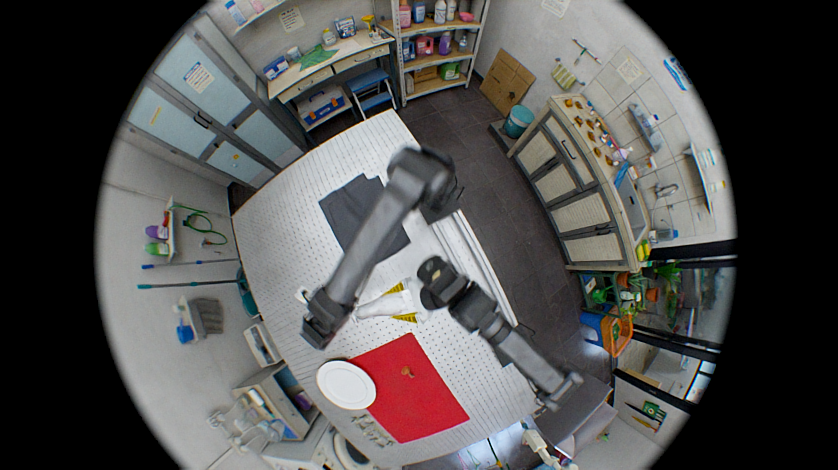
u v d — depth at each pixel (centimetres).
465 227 68.4
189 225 91.3
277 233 72.1
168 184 66.6
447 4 65.0
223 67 36.2
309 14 52.0
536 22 57.3
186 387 37.3
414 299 44.1
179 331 53.0
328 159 74.0
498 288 66.3
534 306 151.5
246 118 80.7
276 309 69.7
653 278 66.3
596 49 38.7
